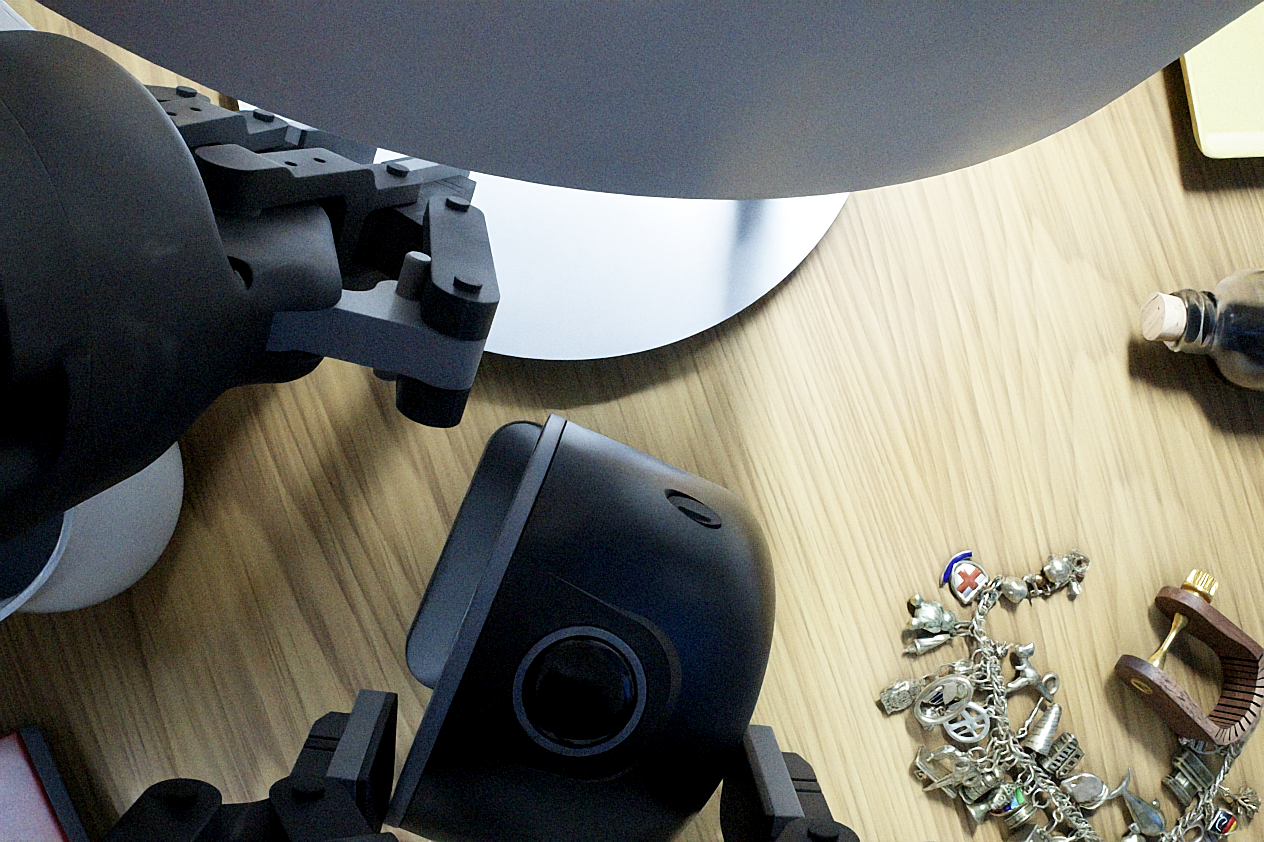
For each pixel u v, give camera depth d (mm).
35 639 315
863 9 64
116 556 268
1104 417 352
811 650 341
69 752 316
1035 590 343
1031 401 349
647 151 83
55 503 147
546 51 69
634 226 319
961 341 347
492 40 68
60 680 316
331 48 71
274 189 194
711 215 322
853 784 342
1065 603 350
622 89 74
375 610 327
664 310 320
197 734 321
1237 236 359
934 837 345
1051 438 350
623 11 65
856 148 87
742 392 339
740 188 92
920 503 345
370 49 71
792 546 340
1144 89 355
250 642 323
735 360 339
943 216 346
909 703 340
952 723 346
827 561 342
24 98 133
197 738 321
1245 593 358
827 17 65
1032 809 339
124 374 144
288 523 324
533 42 68
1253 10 355
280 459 324
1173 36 80
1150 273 354
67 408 135
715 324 322
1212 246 357
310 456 325
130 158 145
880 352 344
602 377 334
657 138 81
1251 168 360
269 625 323
